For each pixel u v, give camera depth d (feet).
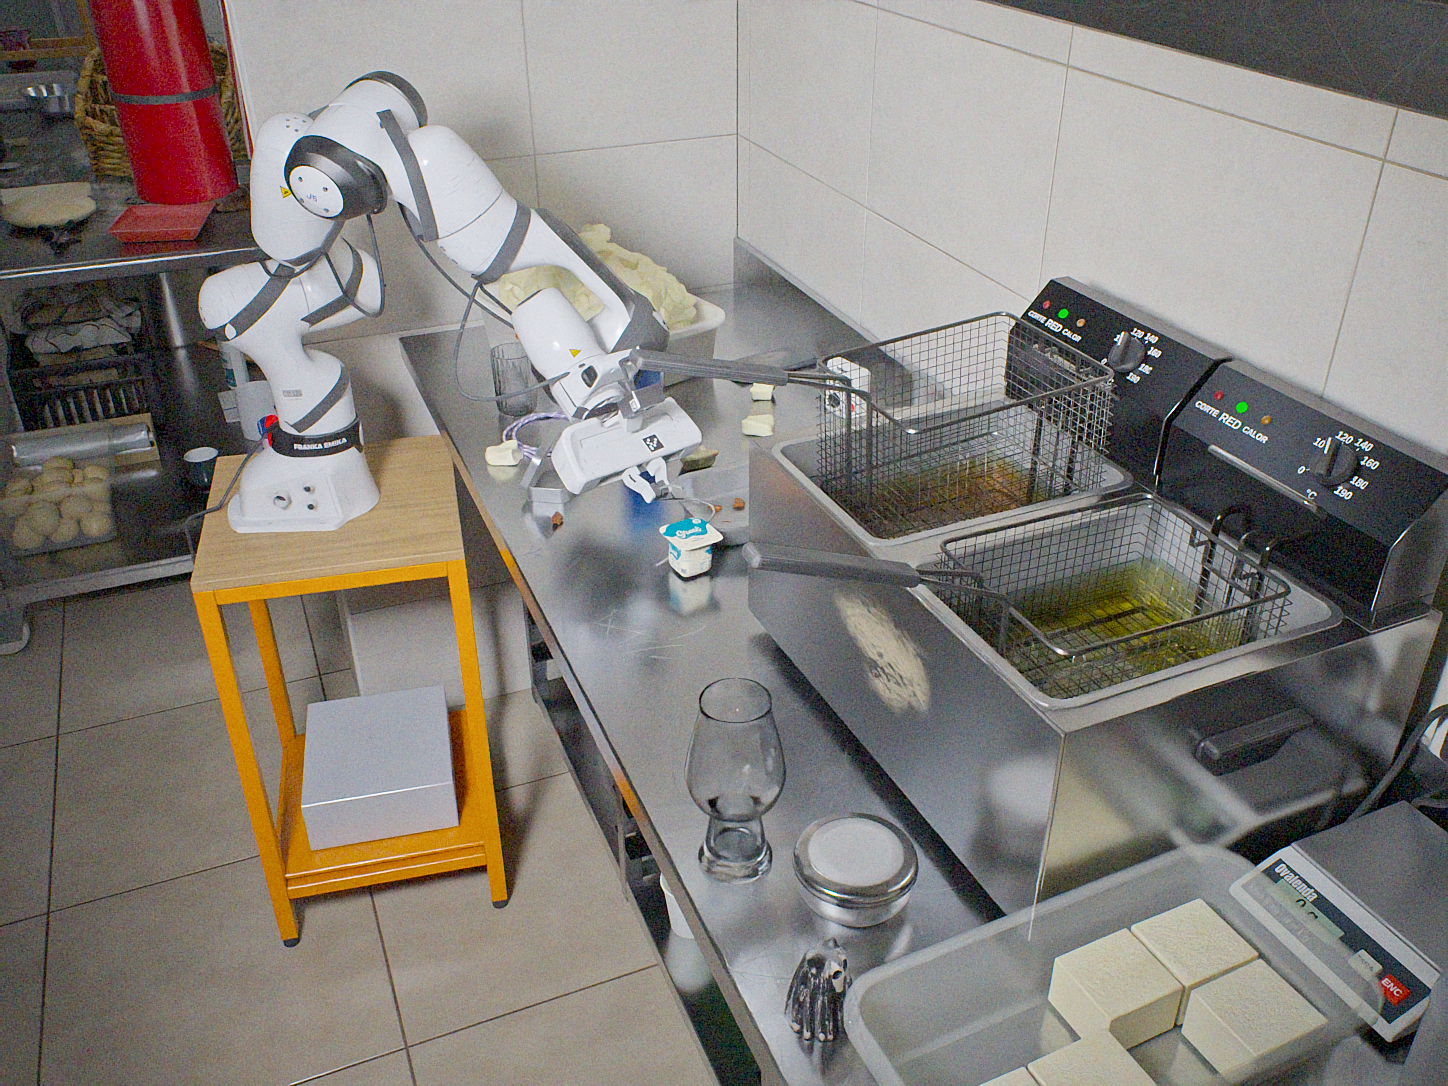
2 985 6.984
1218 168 4.205
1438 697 3.820
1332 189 3.807
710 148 7.756
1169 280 4.520
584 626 4.939
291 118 5.258
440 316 7.611
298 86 6.736
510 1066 6.512
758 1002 3.433
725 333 7.503
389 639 8.530
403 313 7.518
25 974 7.045
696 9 7.332
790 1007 3.380
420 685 8.797
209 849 7.832
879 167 6.255
